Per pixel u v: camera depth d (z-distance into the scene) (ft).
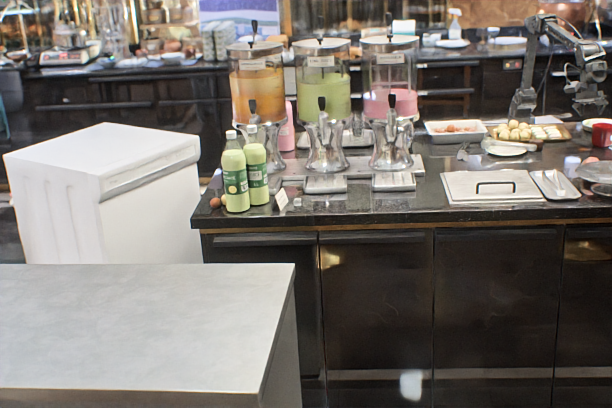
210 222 7.994
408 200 8.127
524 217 7.751
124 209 10.511
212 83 16.954
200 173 17.784
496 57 16.260
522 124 10.238
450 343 8.457
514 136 9.865
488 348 8.451
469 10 18.600
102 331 5.914
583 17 17.073
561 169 8.790
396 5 26.515
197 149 11.434
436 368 8.591
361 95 16.744
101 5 17.372
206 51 17.307
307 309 8.409
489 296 8.206
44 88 17.244
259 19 18.823
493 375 8.579
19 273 7.015
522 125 10.226
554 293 8.144
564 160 9.090
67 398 5.241
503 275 8.102
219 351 5.541
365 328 8.453
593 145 9.582
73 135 11.843
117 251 10.531
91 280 6.788
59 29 17.717
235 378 5.202
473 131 10.135
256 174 8.088
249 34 18.927
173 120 17.337
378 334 8.472
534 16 10.201
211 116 17.244
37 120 17.544
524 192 8.020
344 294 8.309
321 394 8.823
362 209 7.955
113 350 5.638
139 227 10.815
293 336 6.768
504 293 8.181
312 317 8.443
